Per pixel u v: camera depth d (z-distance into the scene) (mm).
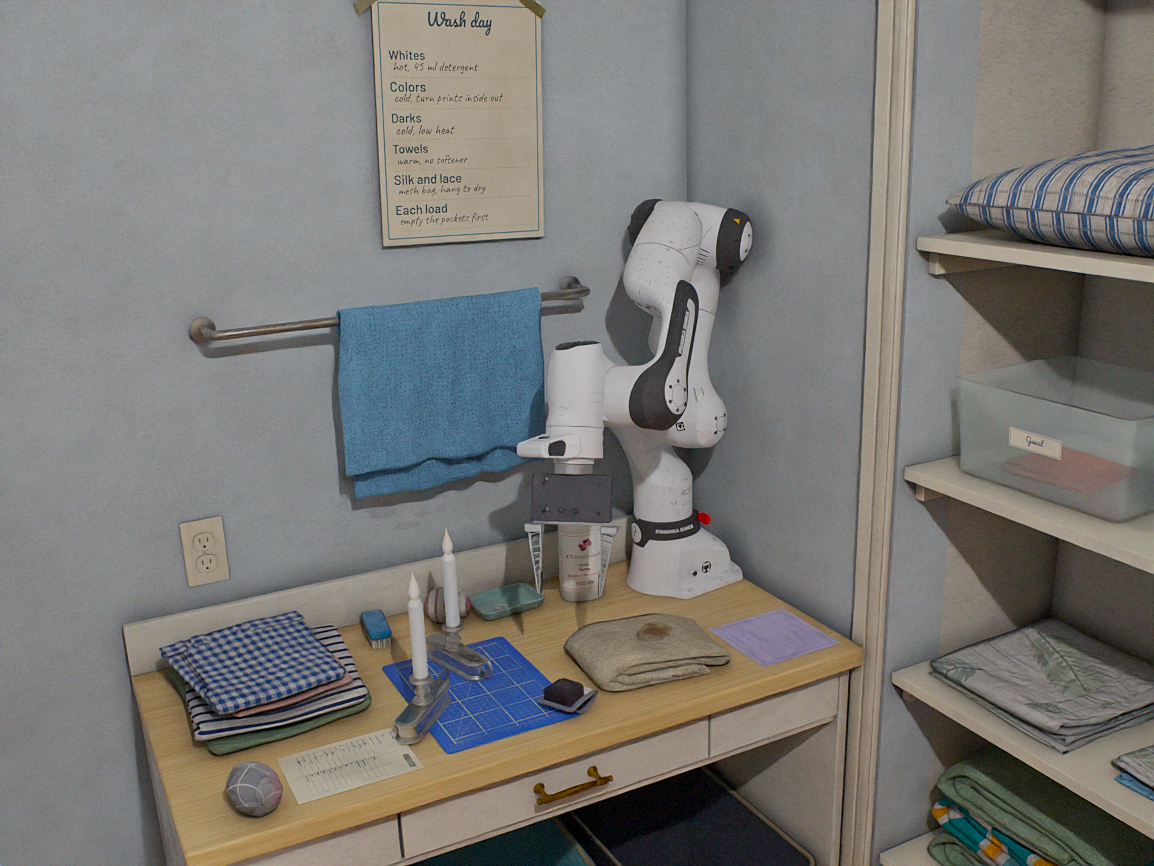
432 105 1855
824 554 1949
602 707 1703
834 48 1720
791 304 1919
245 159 1760
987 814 1806
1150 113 1688
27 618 1774
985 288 1743
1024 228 1497
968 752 2009
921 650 1880
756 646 1873
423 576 2044
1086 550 1930
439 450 1923
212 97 1714
